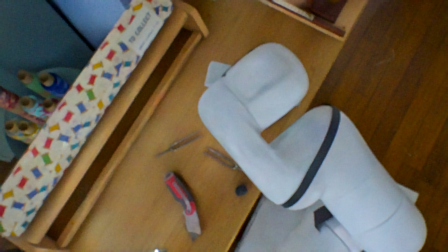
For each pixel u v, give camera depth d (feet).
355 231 1.424
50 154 2.471
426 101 5.710
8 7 4.209
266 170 1.320
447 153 5.522
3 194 2.420
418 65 5.843
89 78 2.566
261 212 3.191
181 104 3.135
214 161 3.014
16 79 4.878
